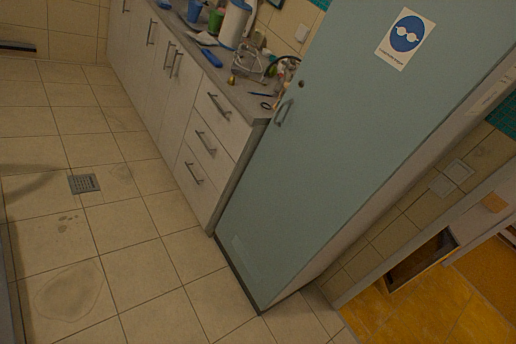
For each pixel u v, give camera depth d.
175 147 1.717
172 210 1.725
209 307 1.399
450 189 1.154
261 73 1.511
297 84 1.046
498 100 0.952
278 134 1.150
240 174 1.373
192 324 1.313
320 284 1.743
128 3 1.968
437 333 1.869
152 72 1.823
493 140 1.040
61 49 2.279
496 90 0.818
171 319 1.293
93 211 1.518
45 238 1.327
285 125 1.115
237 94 1.215
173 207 1.744
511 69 0.739
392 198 1.171
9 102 1.817
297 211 1.127
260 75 1.484
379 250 1.427
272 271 1.287
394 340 1.695
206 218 1.549
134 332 1.201
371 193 0.885
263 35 1.723
